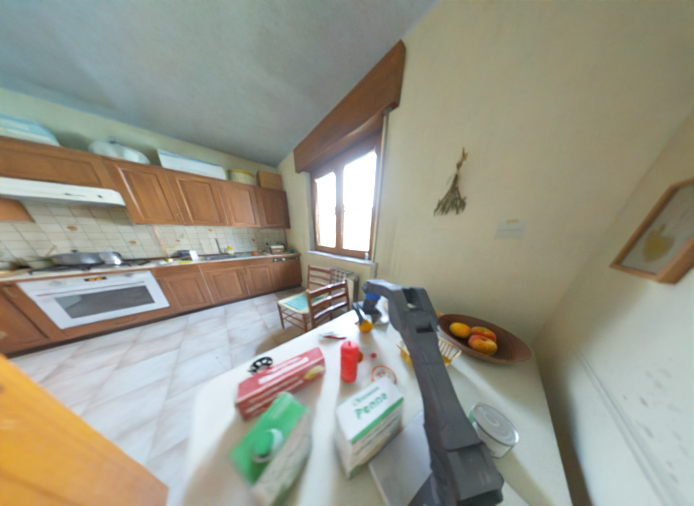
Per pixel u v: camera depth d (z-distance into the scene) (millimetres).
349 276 1450
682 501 171
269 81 1018
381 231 1174
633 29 407
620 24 416
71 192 1130
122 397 880
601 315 384
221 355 1187
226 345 1292
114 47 838
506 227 670
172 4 677
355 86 981
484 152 665
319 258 2024
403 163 929
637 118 429
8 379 285
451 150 746
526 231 631
